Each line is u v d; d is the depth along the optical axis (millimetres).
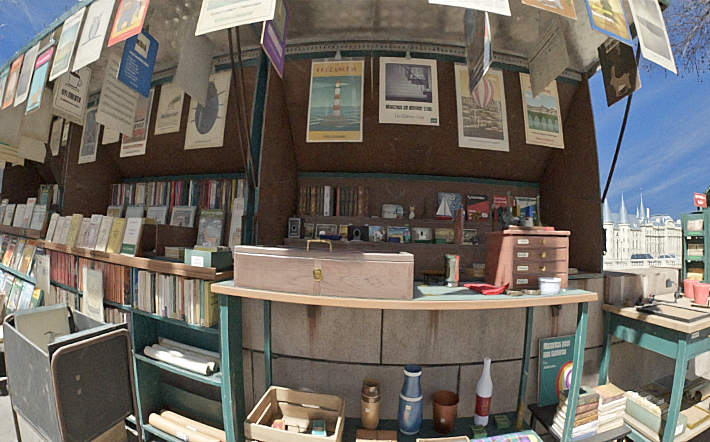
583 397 863
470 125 1254
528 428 979
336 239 1604
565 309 1239
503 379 1242
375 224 1717
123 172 2016
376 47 1335
